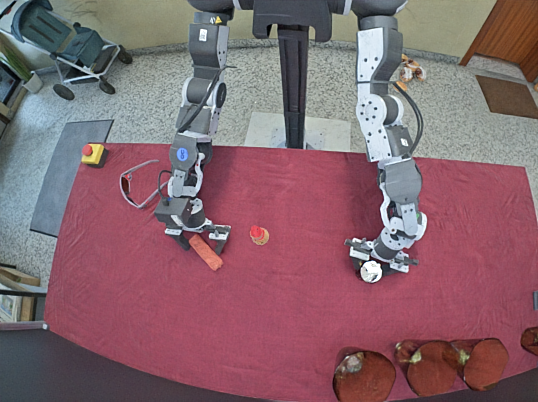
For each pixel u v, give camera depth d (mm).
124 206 714
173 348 549
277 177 731
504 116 1636
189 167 496
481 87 1747
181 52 2027
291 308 588
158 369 524
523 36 1589
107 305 592
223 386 509
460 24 1510
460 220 650
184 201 489
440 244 628
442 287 580
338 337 553
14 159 1704
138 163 772
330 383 505
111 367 480
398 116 437
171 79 1894
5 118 1859
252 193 715
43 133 1790
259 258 643
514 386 379
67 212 712
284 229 671
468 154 1516
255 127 1098
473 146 1539
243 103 1745
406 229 404
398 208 408
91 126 1755
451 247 621
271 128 1092
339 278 613
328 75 1821
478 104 1686
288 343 553
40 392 251
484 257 599
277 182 725
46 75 2155
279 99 1744
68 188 1540
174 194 507
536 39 1558
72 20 1605
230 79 1848
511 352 473
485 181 692
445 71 1828
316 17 394
